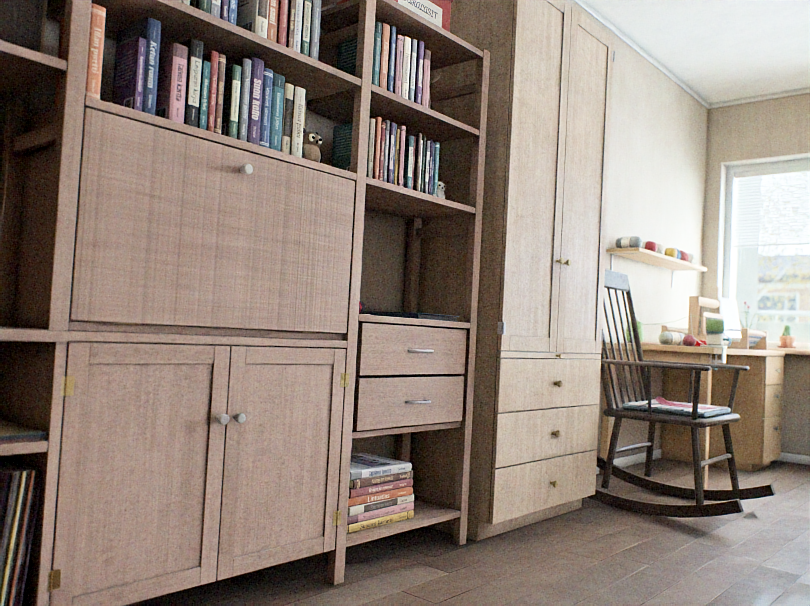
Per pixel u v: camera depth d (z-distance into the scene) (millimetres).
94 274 1508
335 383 2037
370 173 2199
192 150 1680
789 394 4841
